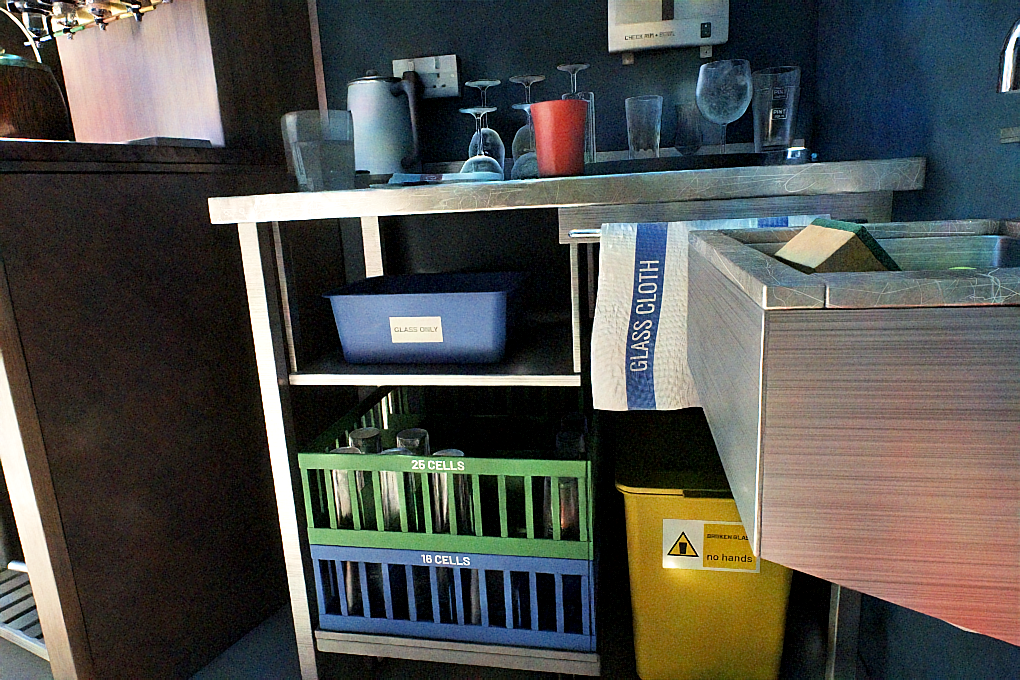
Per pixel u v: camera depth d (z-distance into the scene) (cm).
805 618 132.9
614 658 124.5
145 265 112.8
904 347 26.6
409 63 139.7
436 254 154.1
